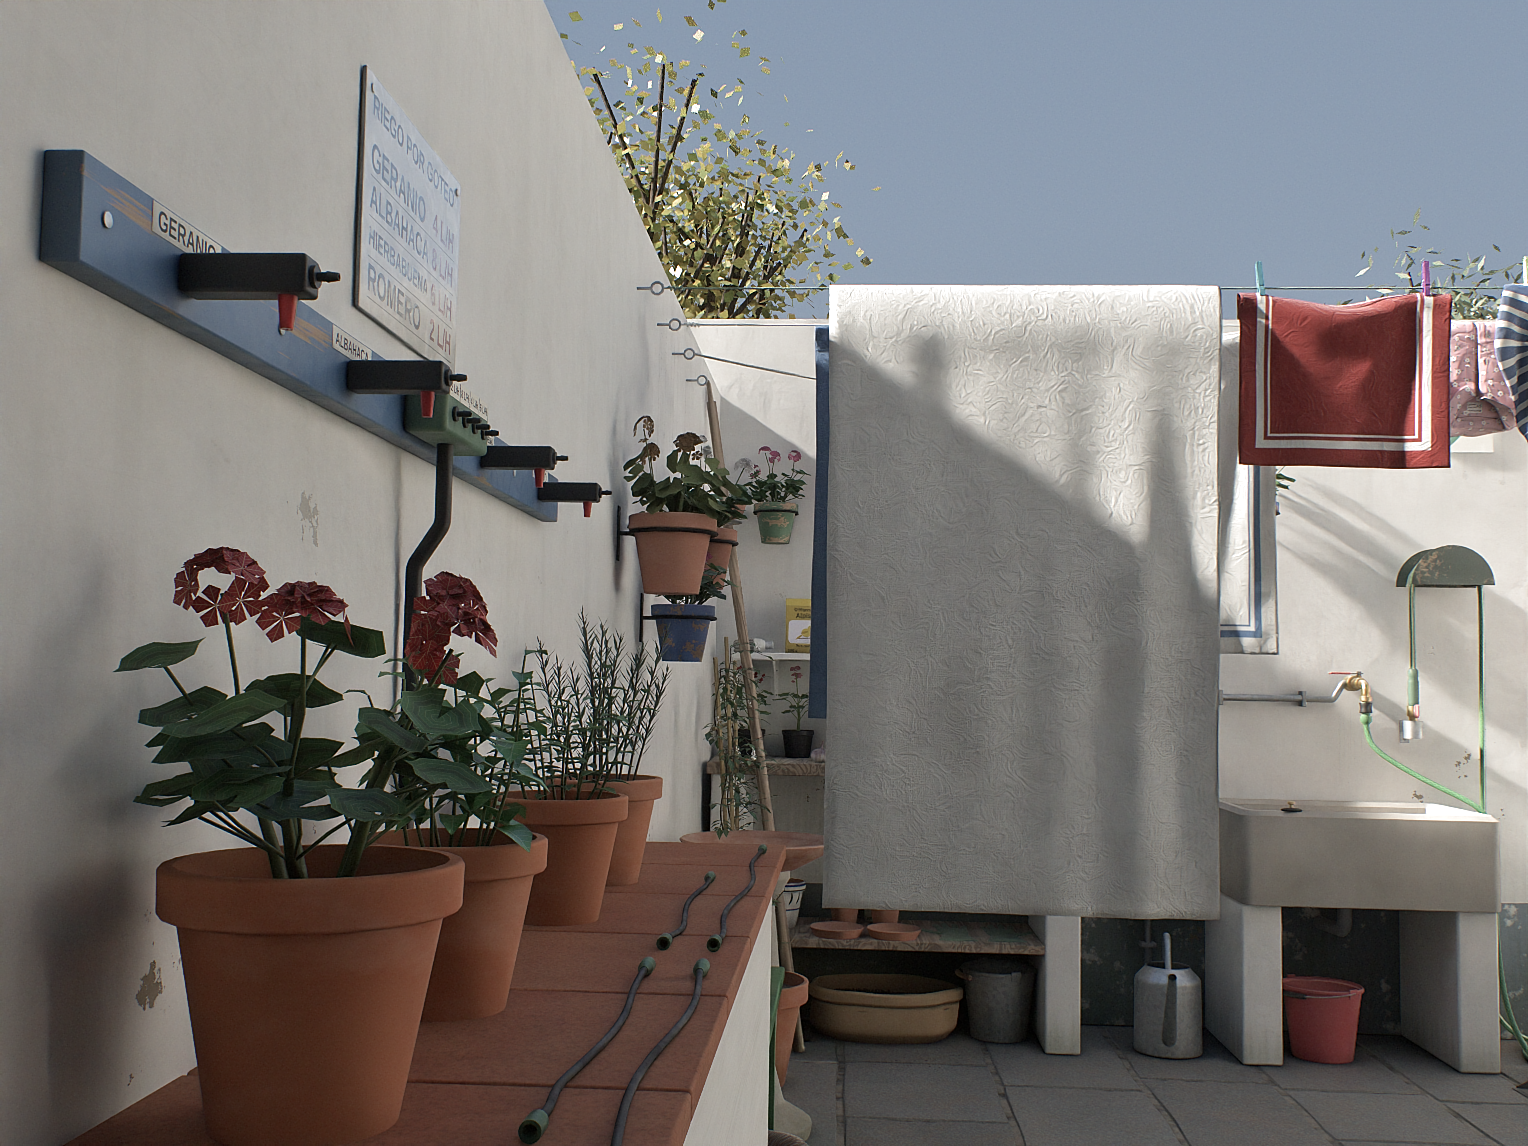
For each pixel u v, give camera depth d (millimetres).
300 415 1143
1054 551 2781
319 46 1175
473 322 1663
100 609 840
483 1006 1120
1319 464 2789
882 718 2774
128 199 824
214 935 797
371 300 1292
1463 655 4562
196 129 957
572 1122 862
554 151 2082
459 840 1169
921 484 2806
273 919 779
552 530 2115
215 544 991
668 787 3519
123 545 866
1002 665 2771
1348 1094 3828
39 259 775
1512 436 4601
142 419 888
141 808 891
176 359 932
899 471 2807
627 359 2789
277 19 1088
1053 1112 3615
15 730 758
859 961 4615
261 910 779
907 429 2812
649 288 2897
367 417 1234
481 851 1094
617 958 1365
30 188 766
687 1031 1088
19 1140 767
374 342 1321
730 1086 1514
